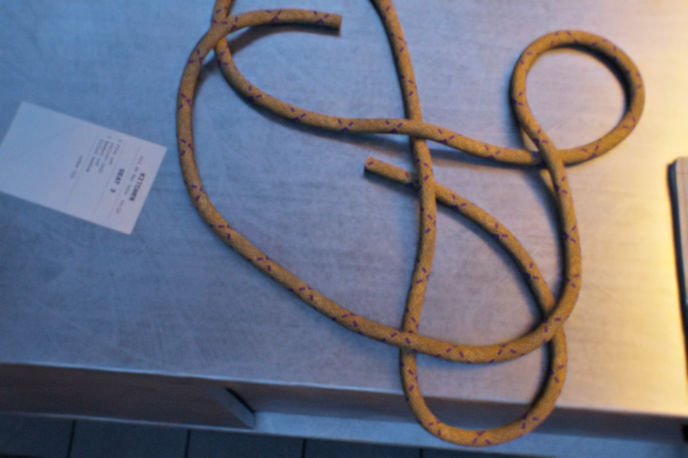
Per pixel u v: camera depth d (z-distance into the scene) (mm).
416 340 573
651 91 651
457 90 652
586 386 586
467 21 670
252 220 622
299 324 600
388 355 593
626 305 603
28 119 646
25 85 655
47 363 593
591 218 622
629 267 611
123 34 667
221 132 643
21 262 614
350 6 674
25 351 595
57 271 612
